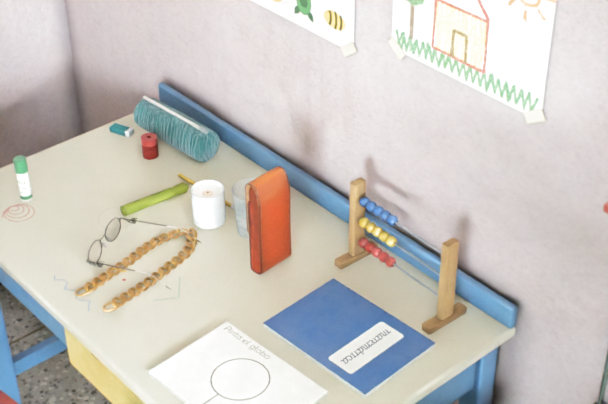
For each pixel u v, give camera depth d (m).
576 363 1.661
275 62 1.946
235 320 1.735
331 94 1.860
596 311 1.587
